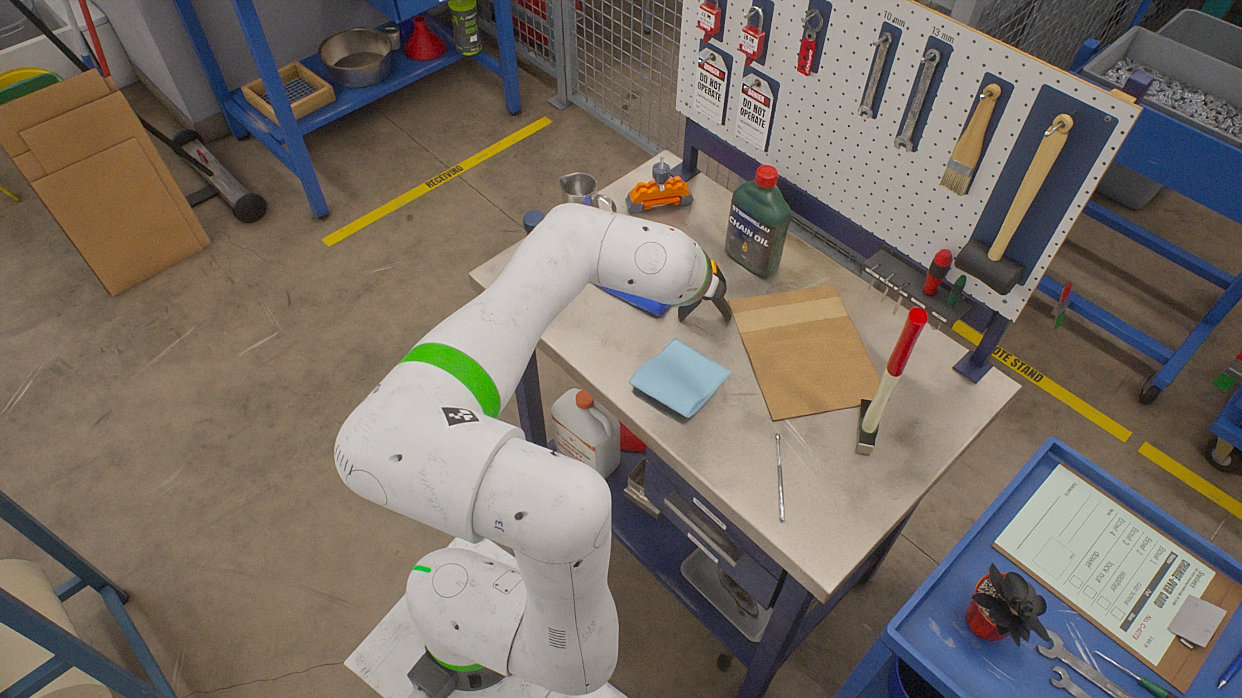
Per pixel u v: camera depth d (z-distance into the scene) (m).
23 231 2.966
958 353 1.529
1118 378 2.610
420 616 1.135
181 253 2.873
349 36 3.277
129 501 2.319
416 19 3.271
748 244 1.604
